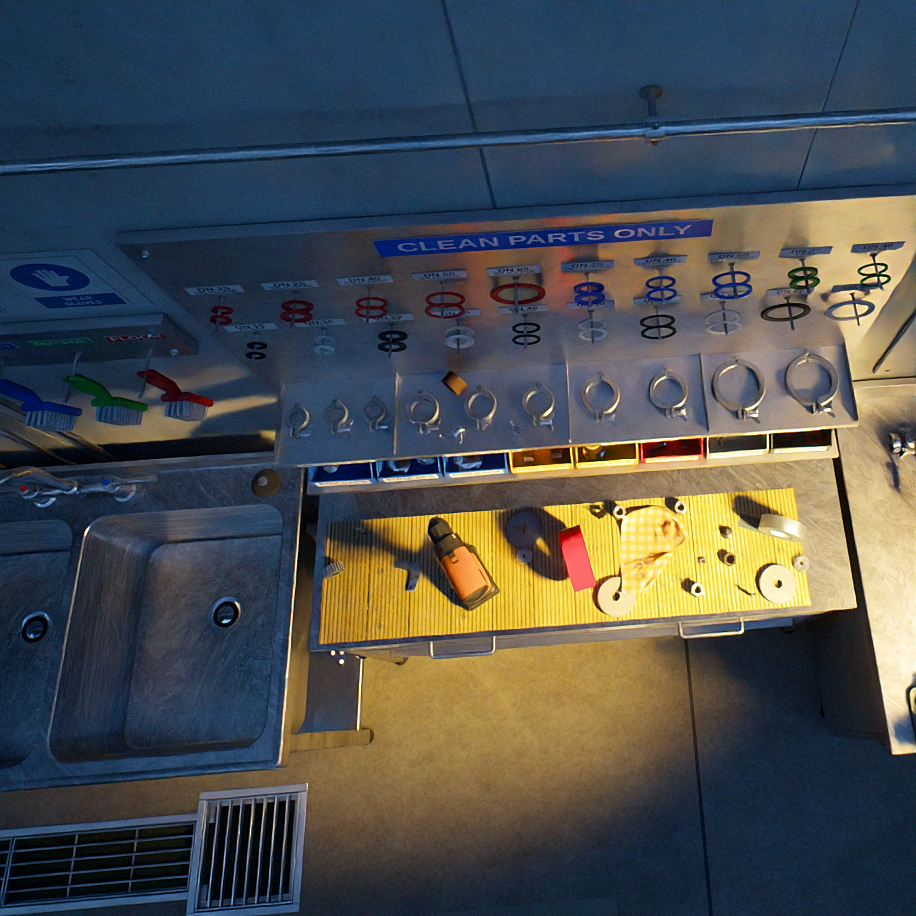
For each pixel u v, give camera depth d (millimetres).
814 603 2200
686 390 1969
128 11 992
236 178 1299
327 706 2733
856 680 2374
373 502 2295
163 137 1199
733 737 2863
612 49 1108
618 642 2979
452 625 2170
